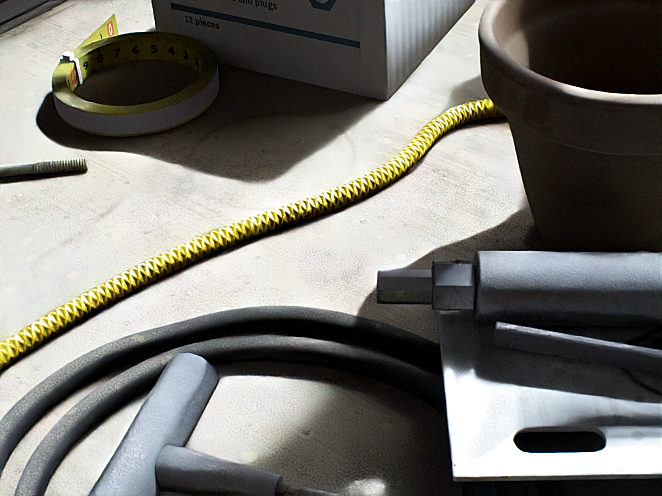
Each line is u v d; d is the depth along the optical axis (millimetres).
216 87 611
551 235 490
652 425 386
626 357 396
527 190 488
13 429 429
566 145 430
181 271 506
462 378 402
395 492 407
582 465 374
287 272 502
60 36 676
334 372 454
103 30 658
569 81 508
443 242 511
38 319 475
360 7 575
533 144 455
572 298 403
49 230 534
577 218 467
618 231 465
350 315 464
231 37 626
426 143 558
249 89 619
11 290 503
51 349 473
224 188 551
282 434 431
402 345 452
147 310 488
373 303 483
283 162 565
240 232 514
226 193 548
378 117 591
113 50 641
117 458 401
